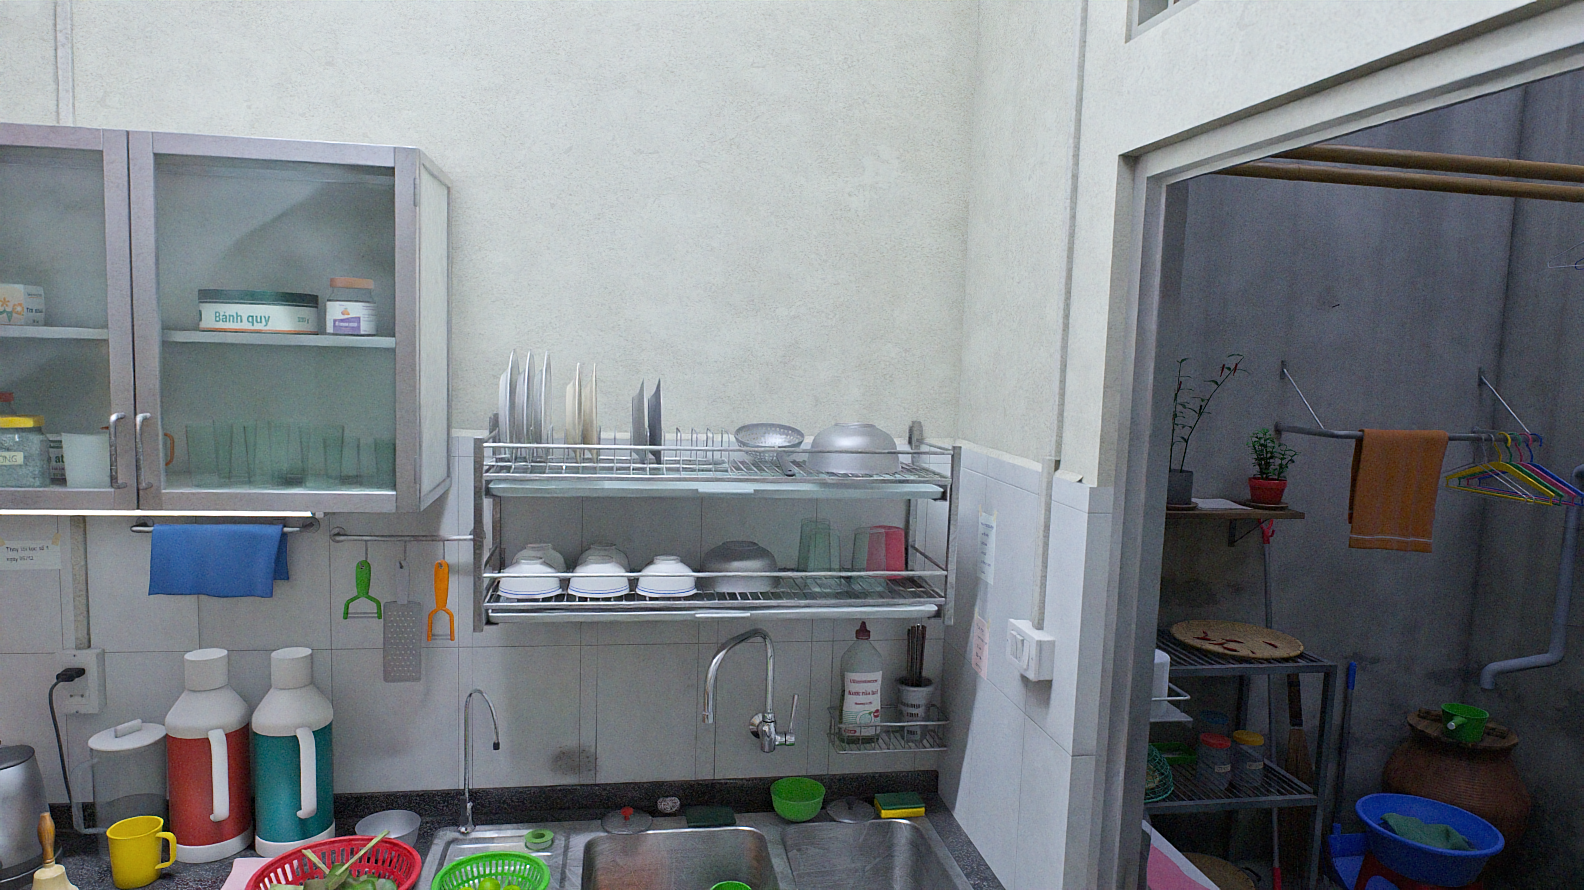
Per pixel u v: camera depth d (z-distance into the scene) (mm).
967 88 2123
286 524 1968
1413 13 940
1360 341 3520
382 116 1931
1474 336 3599
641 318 2057
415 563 2018
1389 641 3673
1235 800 3121
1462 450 3641
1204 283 3394
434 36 1932
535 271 2011
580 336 2039
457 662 2053
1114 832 1586
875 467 1919
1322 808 3167
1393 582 3649
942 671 2238
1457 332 3585
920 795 2239
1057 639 1658
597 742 2122
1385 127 3450
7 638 1901
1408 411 3584
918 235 2139
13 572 1891
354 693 2024
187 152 1564
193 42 1860
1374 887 3483
